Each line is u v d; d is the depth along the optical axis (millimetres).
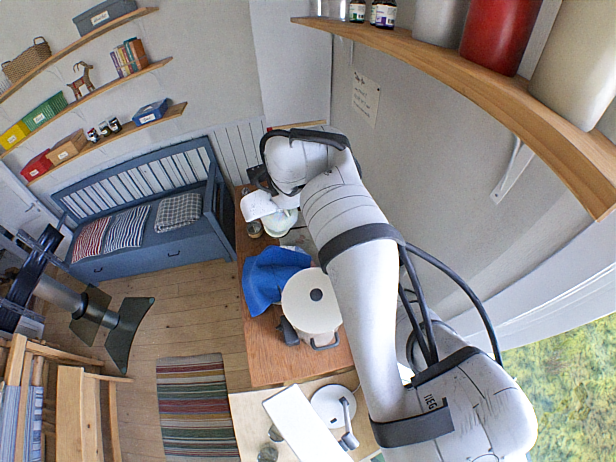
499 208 292
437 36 181
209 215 1383
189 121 1393
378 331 143
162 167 1561
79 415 614
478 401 90
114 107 1074
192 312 1630
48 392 957
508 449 62
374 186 781
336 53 770
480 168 314
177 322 1572
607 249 115
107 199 1640
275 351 714
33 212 1155
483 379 100
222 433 1097
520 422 67
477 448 71
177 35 893
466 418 86
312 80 885
